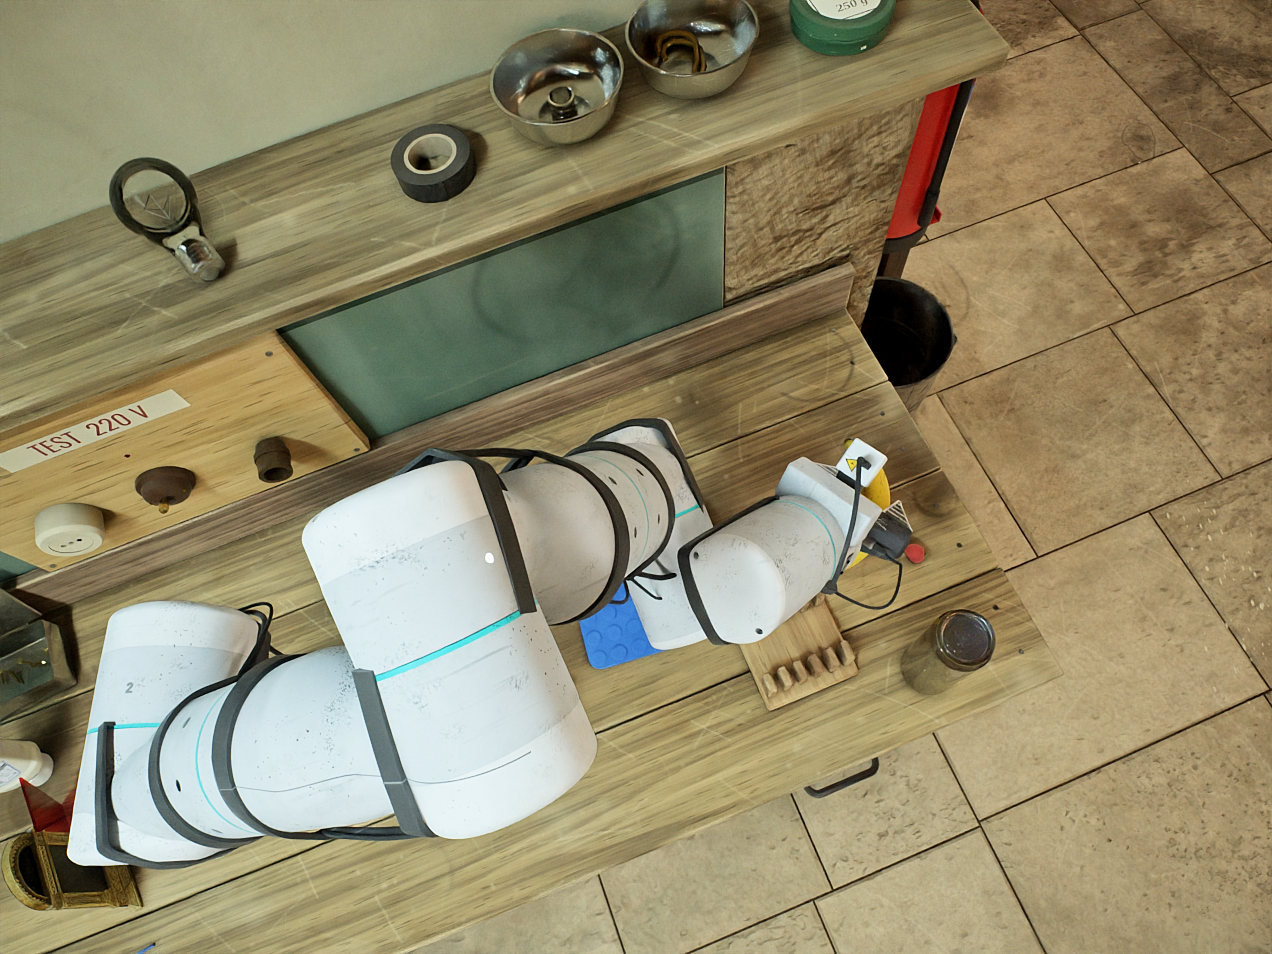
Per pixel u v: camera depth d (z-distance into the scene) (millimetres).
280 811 458
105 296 618
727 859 1714
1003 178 2357
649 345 1112
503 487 477
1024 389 2085
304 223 629
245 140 660
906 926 1637
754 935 1654
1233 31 2515
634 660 1036
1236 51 2481
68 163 621
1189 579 1861
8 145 592
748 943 1649
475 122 656
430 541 397
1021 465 2005
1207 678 1773
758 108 637
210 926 953
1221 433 1994
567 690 429
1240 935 1578
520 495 484
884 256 1835
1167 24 2548
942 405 2091
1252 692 1753
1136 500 1945
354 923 942
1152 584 1864
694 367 1197
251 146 667
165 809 533
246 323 599
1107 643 1821
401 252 609
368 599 394
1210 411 2019
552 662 426
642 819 961
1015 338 2146
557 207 616
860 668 1008
